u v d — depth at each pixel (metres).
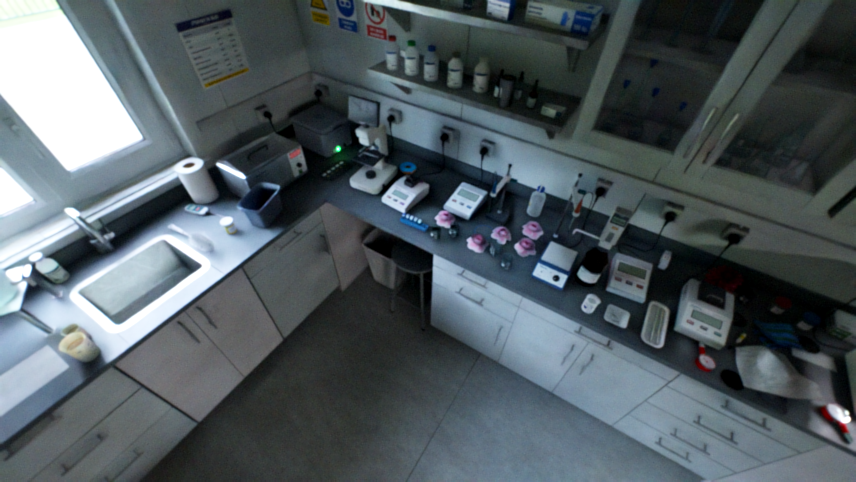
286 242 1.934
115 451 1.566
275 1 1.939
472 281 1.753
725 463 1.670
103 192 1.726
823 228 1.390
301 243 2.042
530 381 2.251
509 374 2.277
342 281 2.599
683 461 1.838
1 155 1.396
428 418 2.085
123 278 1.671
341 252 2.430
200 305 1.627
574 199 1.508
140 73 1.661
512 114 1.509
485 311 1.935
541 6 1.259
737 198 1.482
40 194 1.540
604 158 1.669
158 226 1.799
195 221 1.830
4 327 1.405
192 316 1.615
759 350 1.415
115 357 1.338
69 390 1.252
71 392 1.255
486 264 1.695
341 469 1.901
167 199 1.874
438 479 1.883
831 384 1.349
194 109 1.817
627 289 1.572
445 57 1.772
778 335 1.465
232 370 1.992
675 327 1.470
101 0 1.444
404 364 2.301
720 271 1.606
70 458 1.405
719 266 1.624
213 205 1.915
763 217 1.472
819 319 1.461
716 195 1.517
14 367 1.299
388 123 2.251
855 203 1.045
